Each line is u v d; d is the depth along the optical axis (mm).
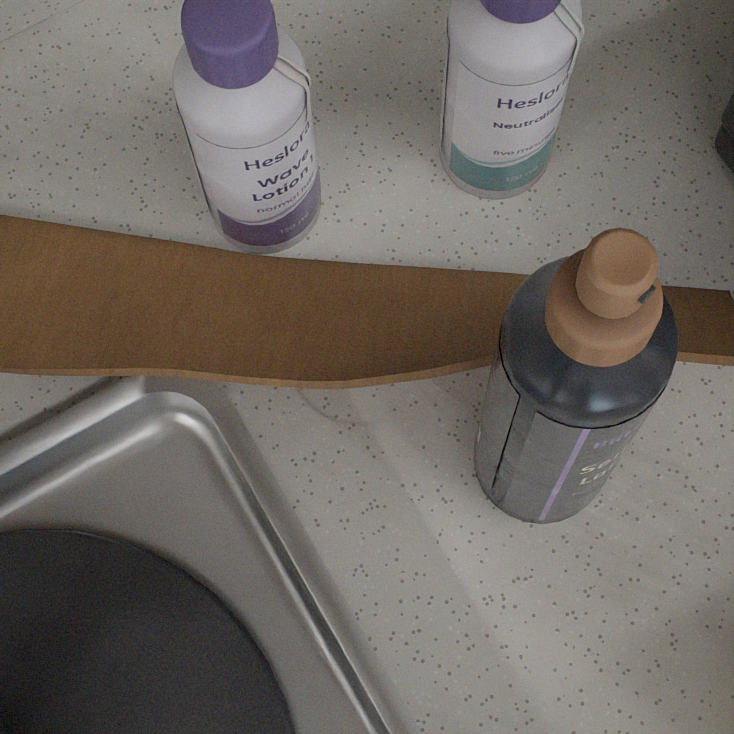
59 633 442
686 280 495
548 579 462
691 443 476
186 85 412
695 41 526
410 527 469
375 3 534
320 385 451
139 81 525
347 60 526
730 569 462
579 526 468
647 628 457
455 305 479
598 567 463
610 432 356
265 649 453
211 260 495
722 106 517
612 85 521
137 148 516
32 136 519
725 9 530
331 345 465
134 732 431
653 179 508
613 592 461
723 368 485
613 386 338
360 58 527
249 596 459
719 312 470
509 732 447
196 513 468
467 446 477
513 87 426
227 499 469
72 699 434
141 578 449
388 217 505
